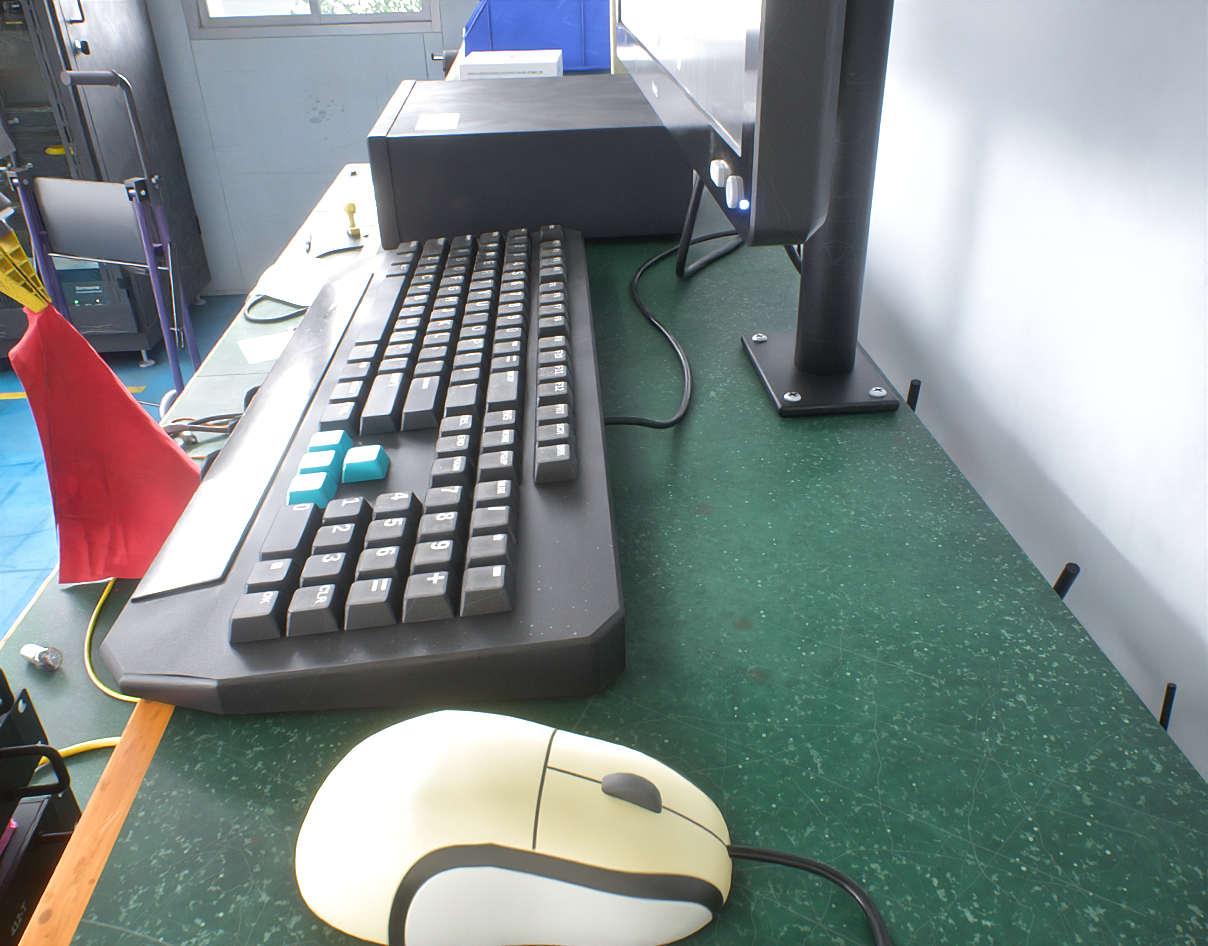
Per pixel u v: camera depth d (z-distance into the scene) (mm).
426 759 244
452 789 237
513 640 305
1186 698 358
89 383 971
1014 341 475
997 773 285
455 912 233
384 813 236
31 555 2344
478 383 463
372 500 389
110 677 904
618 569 334
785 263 703
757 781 284
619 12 621
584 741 260
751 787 282
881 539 392
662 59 434
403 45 3567
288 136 3692
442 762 243
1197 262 338
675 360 554
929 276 575
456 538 348
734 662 329
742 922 244
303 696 306
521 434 422
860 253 486
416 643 308
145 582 360
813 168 256
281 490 404
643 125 712
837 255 483
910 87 588
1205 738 348
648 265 699
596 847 234
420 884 231
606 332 594
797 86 245
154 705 318
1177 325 351
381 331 531
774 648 335
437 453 401
